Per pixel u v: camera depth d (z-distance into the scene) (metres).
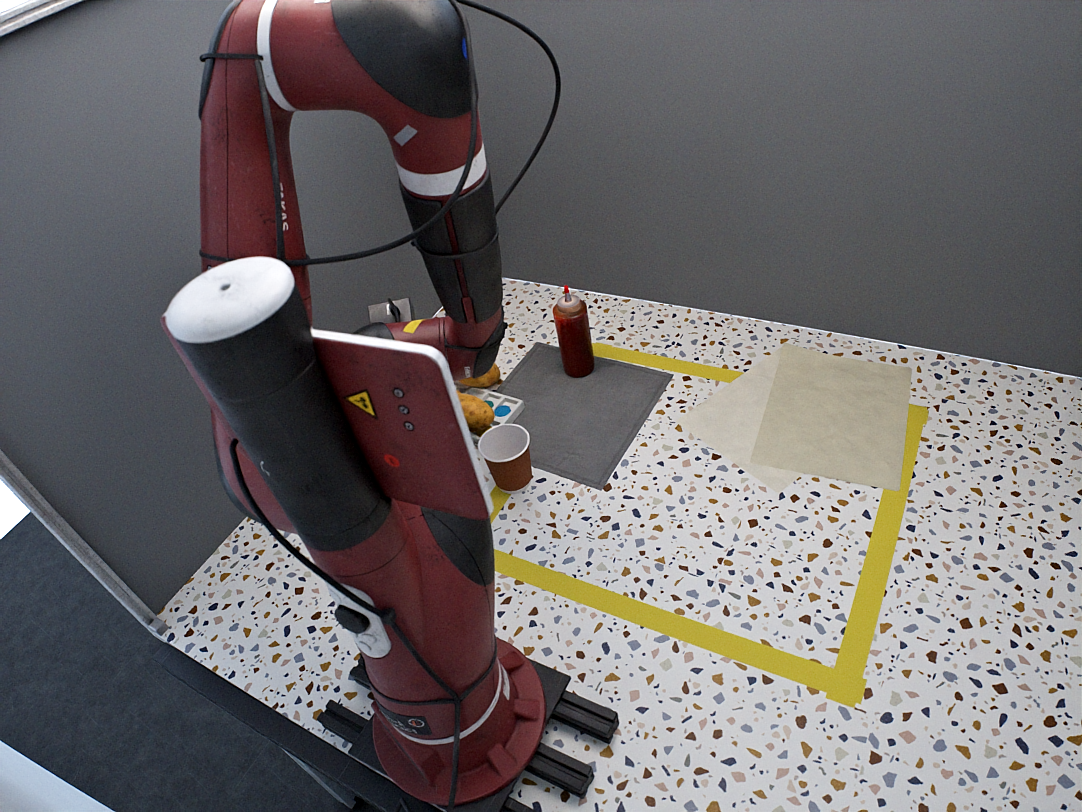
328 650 0.980
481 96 1.299
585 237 1.405
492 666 0.714
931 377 1.148
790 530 0.989
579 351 1.257
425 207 0.700
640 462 1.130
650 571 0.983
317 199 1.178
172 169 0.940
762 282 1.275
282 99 0.622
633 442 1.164
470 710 0.716
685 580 0.962
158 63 0.884
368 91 0.598
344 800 1.533
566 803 0.780
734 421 1.157
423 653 0.649
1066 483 0.953
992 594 0.861
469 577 0.641
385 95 0.599
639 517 1.053
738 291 1.313
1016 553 0.894
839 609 0.889
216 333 0.407
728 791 0.758
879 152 1.022
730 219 1.222
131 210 0.903
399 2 0.559
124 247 0.907
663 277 1.377
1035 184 0.940
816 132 1.050
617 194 1.301
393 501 0.583
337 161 1.196
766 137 1.094
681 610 0.931
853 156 1.046
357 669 0.916
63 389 0.877
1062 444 1.002
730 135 1.121
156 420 1.007
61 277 0.843
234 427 0.471
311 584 1.069
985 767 0.720
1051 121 0.878
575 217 1.384
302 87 0.605
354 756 0.825
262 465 0.491
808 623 0.884
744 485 1.060
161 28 0.875
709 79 1.076
